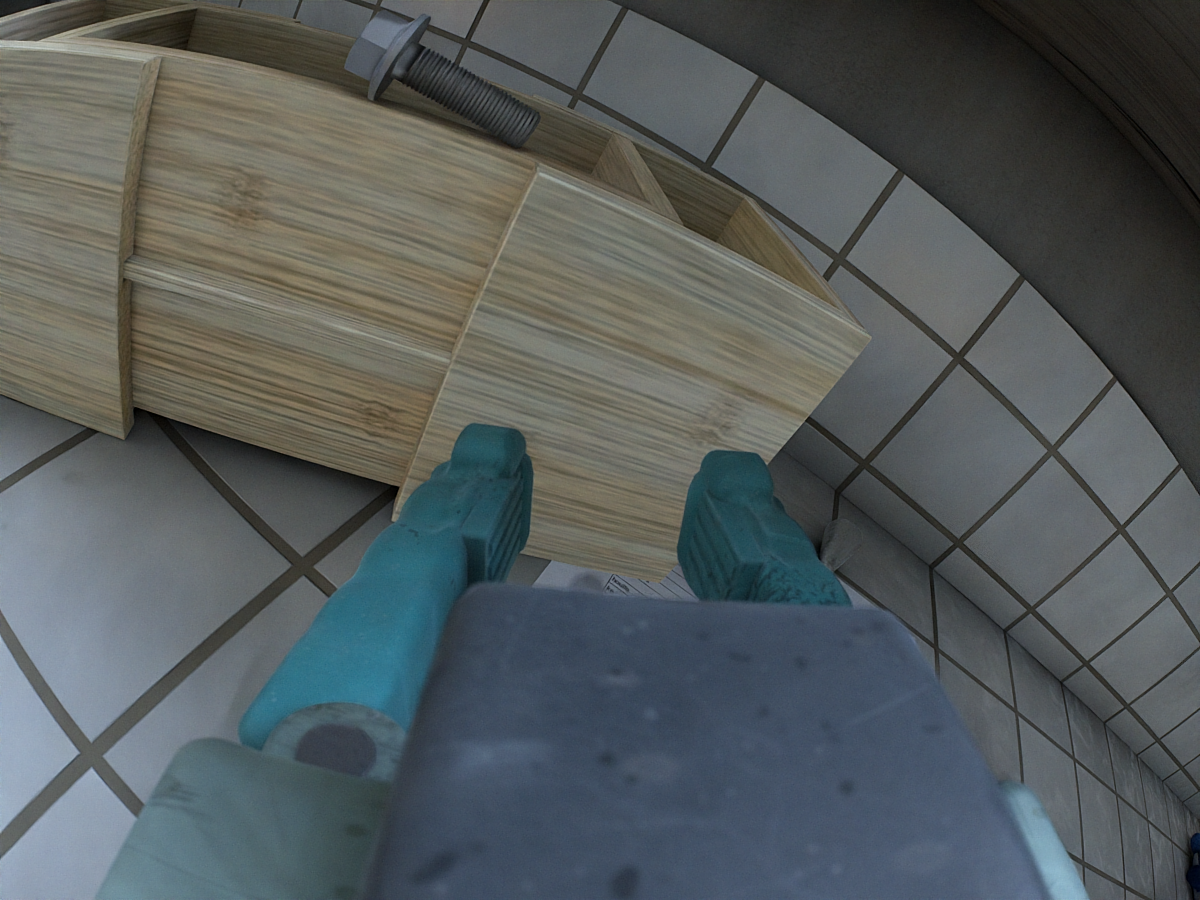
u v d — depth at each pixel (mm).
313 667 71
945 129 280
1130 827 282
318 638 77
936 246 308
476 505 117
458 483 128
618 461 207
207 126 122
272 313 159
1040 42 209
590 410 190
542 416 190
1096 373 289
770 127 317
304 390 186
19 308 133
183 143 124
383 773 56
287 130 129
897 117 290
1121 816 288
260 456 208
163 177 129
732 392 190
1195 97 116
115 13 152
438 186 147
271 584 176
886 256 324
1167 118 154
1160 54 116
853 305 347
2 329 136
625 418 194
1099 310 280
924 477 374
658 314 169
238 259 151
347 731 59
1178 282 240
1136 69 145
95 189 116
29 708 102
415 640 84
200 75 112
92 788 100
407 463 213
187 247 145
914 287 325
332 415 195
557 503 219
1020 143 261
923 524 388
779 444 208
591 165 237
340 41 185
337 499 214
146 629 142
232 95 118
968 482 361
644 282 161
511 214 153
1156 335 263
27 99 90
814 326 175
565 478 210
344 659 74
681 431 200
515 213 146
